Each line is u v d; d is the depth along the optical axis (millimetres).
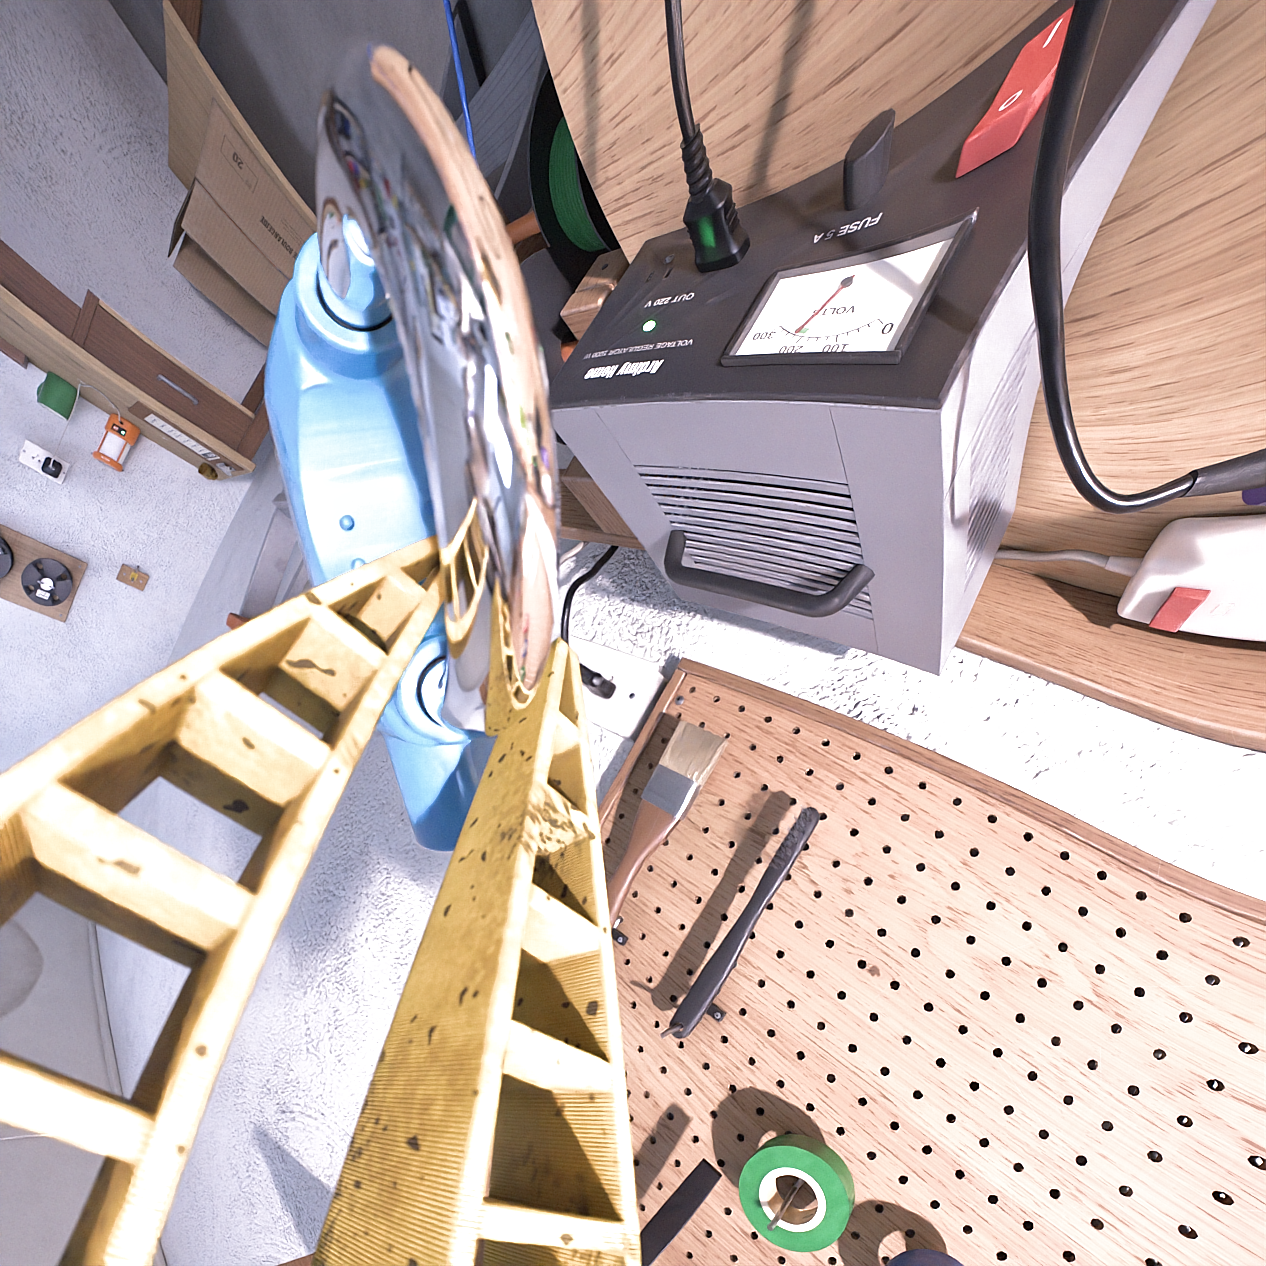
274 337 58
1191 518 199
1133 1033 226
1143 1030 223
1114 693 258
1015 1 130
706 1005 353
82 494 1343
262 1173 748
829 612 238
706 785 418
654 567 517
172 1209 959
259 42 904
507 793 60
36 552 1322
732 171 180
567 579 587
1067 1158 232
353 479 72
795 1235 281
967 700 330
